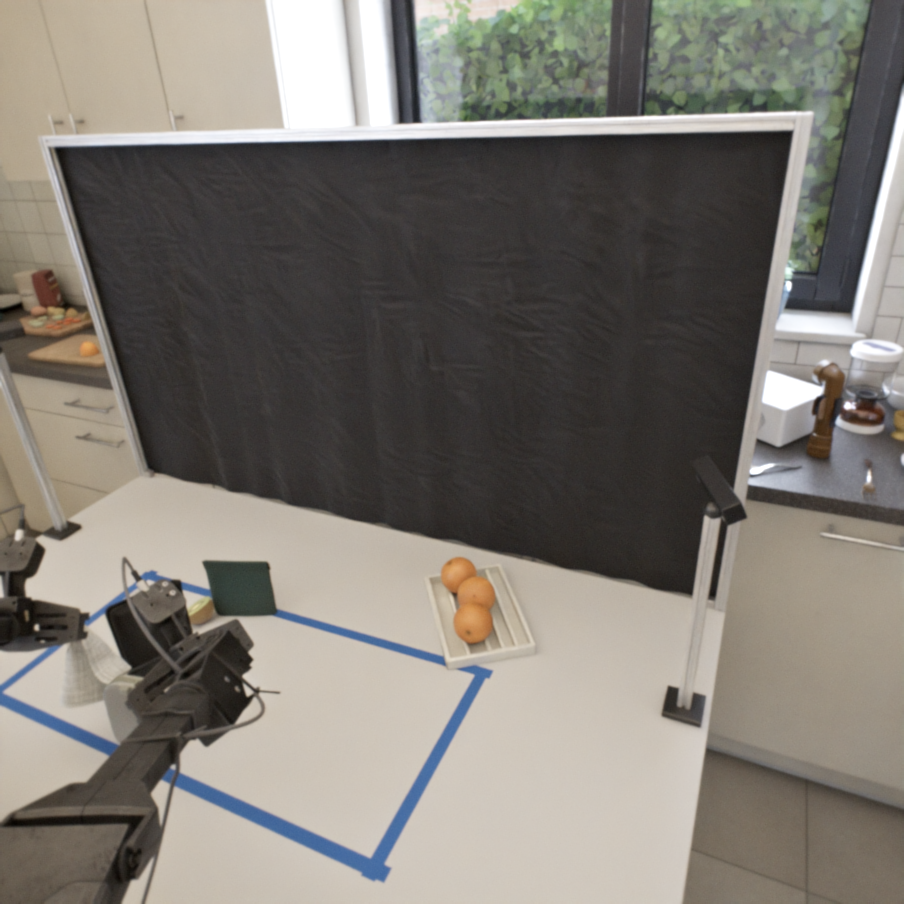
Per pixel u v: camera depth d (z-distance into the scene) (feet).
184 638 2.551
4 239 9.780
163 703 1.994
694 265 3.437
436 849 2.945
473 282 3.990
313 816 3.105
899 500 4.395
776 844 5.440
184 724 1.895
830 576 4.805
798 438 5.205
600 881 2.796
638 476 4.117
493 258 3.872
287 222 4.345
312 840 3.004
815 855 5.350
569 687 3.706
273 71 5.719
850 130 5.622
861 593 4.766
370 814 3.102
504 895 2.764
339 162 4.018
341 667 3.909
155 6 5.907
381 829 3.036
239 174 4.323
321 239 4.280
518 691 3.697
